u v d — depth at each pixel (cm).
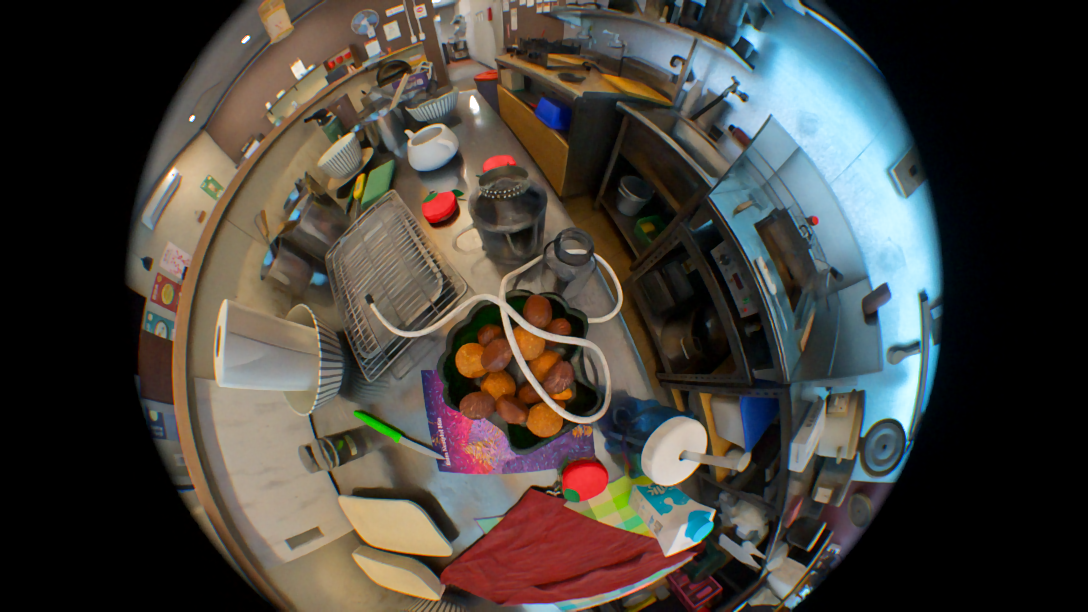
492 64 264.4
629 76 74.0
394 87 58.5
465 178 38.2
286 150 23.0
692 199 56.6
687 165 49.0
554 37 99.1
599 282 30.8
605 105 63.8
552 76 65.9
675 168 57.5
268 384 9.1
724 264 43.2
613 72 80.2
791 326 27.1
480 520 17.9
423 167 36.3
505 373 22.6
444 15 245.8
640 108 60.0
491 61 259.5
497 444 23.1
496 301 22.0
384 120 34.7
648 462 10.7
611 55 74.0
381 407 23.8
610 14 33.6
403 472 20.2
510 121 142.3
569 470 20.4
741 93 27.1
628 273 118.3
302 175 33.9
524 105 104.2
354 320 26.1
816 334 21.7
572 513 18.6
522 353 20.8
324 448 13.5
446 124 48.0
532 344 20.6
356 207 36.0
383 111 37.9
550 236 33.3
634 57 60.6
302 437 16.0
